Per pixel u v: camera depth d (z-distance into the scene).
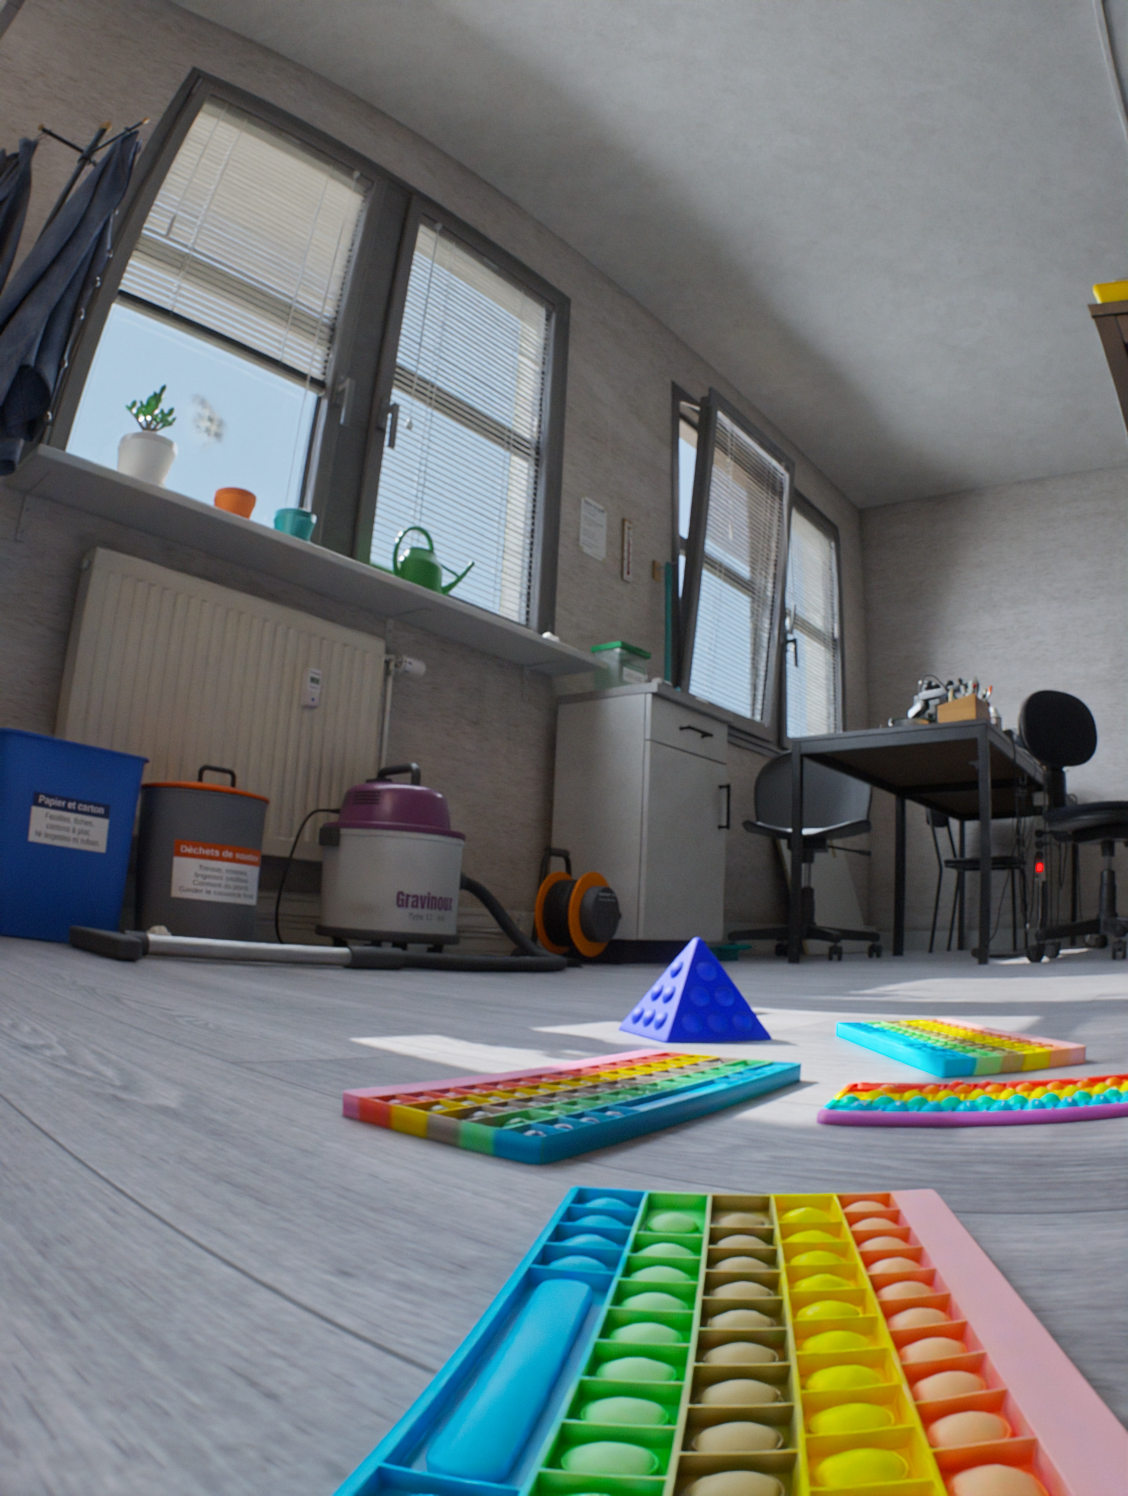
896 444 4.719
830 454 4.918
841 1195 0.273
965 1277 0.181
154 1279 0.189
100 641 1.751
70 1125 0.323
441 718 2.640
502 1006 1.116
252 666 2.036
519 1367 0.150
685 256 3.399
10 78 1.510
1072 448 4.428
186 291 2.053
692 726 2.917
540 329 3.181
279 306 2.283
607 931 2.499
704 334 3.934
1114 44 1.750
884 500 5.398
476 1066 0.631
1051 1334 0.152
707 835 2.933
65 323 1.387
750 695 4.053
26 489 1.698
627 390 3.570
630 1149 0.400
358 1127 0.411
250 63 2.151
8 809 1.328
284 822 2.071
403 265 2.623
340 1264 0.229
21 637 1.705
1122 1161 0.294
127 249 1.874
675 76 2.406
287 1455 0.115
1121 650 4.376
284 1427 0.126
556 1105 0.444
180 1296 0.182
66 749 1.419
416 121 2.674
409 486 2.631
